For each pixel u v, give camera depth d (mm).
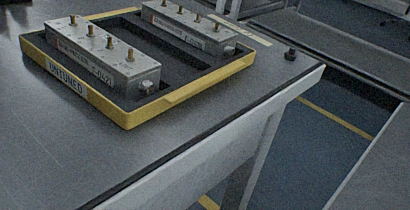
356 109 2163
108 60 376
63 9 583
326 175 1595
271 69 537
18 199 267
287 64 563
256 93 467
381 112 2189
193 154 365
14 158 299
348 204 326
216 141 396
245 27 670
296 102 2100
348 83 2455
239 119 420
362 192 343
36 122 342
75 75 383
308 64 578
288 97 529
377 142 422
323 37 2621
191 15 538
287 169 1581
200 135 376
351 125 1994
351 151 1786
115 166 313
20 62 425
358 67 2259
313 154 1707
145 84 376
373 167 380
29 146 314
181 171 364
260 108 455
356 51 2500
